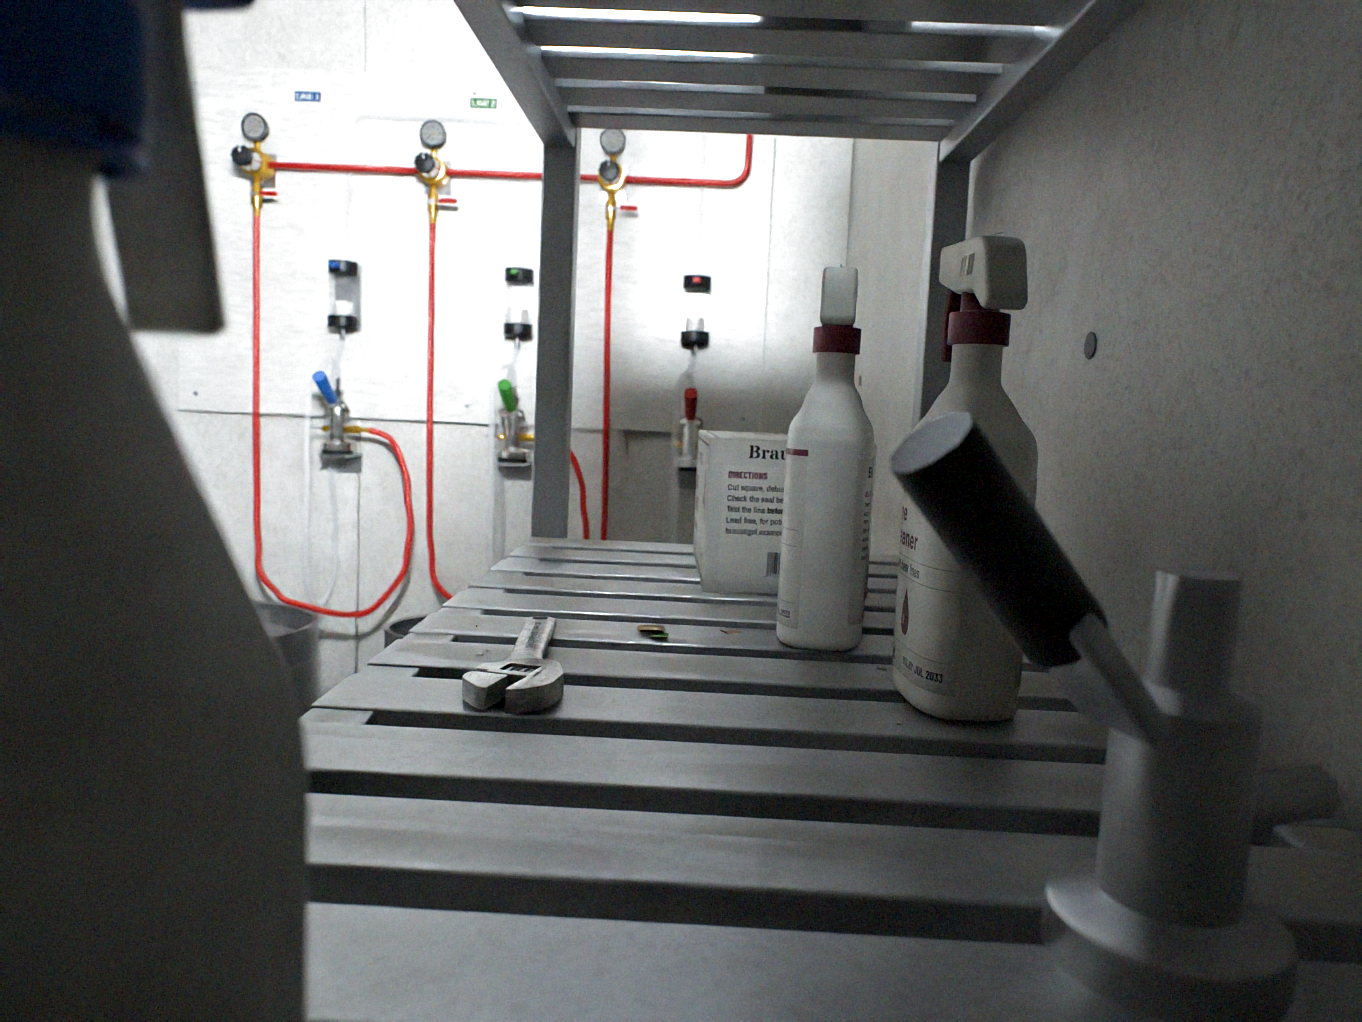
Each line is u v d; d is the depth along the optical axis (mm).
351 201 2191
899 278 1572
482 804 398
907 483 258
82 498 106
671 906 341
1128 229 709
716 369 2205
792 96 969
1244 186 556
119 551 110
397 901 344
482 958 290
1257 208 542
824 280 659
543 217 1133
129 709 104
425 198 2186
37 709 94
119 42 112
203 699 119
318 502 2282
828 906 339
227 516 2292
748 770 449
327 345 2224
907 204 1535
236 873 120
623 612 771
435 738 472
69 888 92
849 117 1050
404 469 2170
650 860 356
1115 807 298
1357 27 463
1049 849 381
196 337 2231
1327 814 314
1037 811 421
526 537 2276
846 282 656
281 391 2238
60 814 93
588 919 314
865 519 669
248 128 2138
